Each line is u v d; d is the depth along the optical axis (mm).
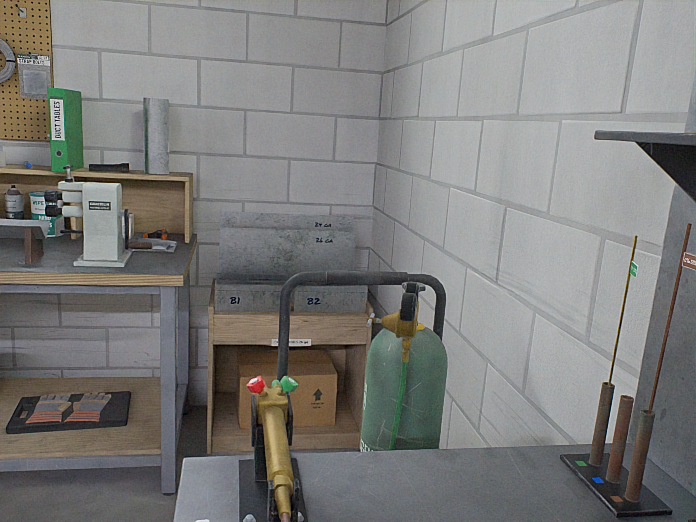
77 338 2746
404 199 2318
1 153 2363
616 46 1037
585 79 1127
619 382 1011
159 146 2444
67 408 2372
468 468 849
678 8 894
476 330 1605
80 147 2498
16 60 2431
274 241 2670
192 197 2634
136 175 2400
